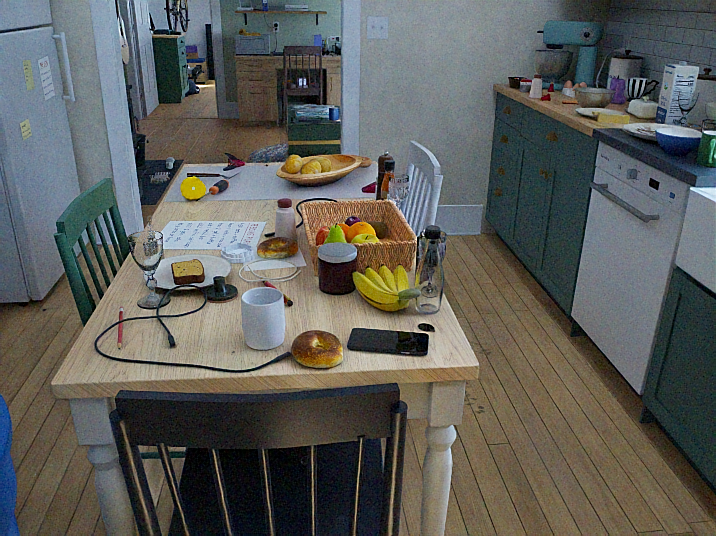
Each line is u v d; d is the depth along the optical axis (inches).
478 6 131.82
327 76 264.42
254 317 44.32
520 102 122.59
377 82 136.08
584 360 100.42
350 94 135.79
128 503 48.07
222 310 51.21
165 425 32.11
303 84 255.59
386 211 68.67
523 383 94.21
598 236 94.51
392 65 134.95
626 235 86.32
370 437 33.50
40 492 71.85
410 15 131.13
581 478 75.55
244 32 263.75
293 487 48.95
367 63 134.22
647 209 80.83
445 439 47.72
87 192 63.68
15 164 103.56
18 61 105.34
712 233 65.48
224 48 276.53
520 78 133.55
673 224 75.22
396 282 52.87
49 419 84.33
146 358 44.32
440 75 136.91
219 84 281.88
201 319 49.75
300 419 32.20
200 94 356.53
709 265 66.20
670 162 74.12
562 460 78.52
